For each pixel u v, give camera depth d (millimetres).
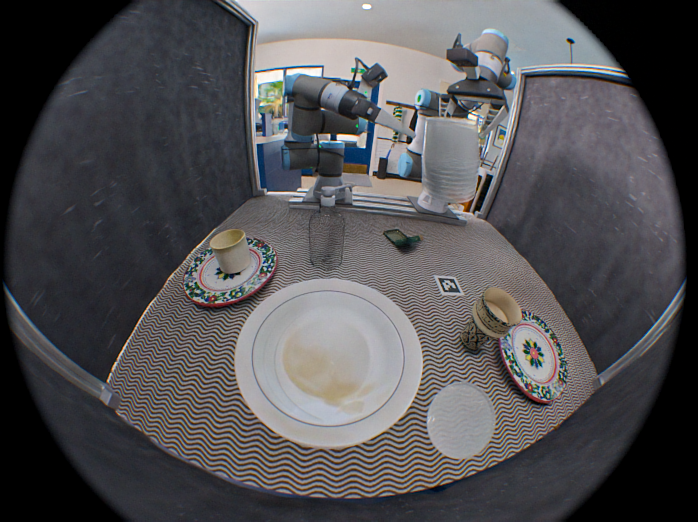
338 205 663
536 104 331
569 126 232
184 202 378
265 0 683
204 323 283
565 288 350
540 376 205
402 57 2255
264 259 402
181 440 126
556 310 347
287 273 405
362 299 283
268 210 652
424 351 282
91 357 111
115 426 63
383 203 714
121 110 111
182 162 333
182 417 153
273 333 237
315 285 294
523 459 94
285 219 601
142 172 222
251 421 179
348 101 270
